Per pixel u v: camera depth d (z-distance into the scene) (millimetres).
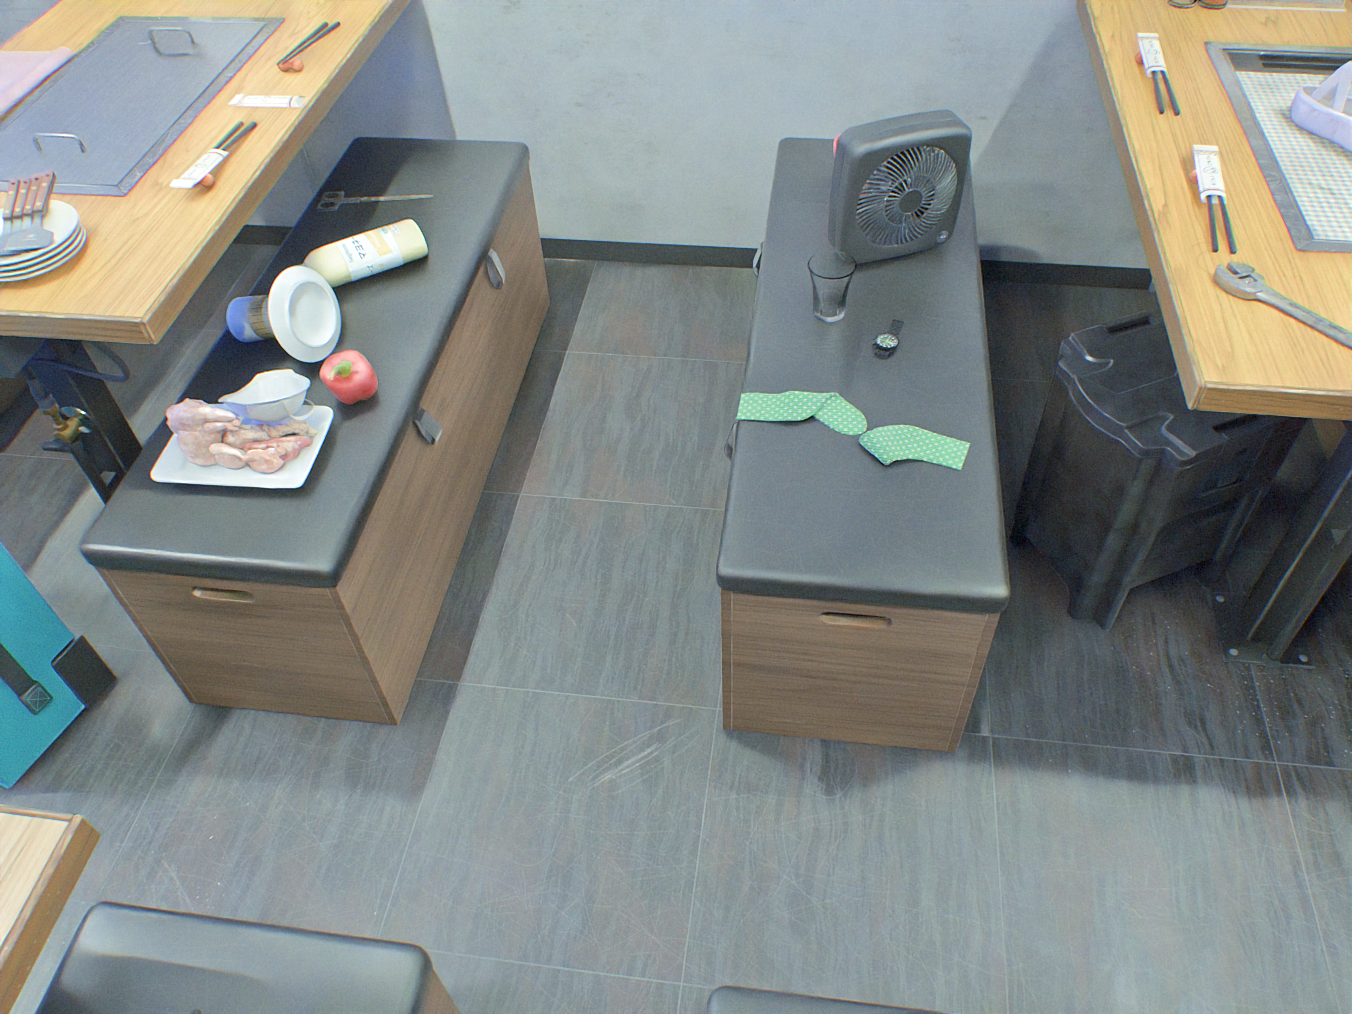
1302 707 1734
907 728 1663
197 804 1684
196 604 1571
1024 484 1887
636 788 1679
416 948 1104
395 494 1674
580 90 2325
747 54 2215
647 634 1880
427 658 1861
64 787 1712
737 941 1512
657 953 1504
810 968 1483
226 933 1116
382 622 1662
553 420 2265
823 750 1713
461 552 2023
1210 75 1756
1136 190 1550
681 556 1998
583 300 2548
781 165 2126
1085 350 1683
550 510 2089
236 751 1747
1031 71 2159
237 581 1510
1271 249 1417
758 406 1636
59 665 1706
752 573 1425
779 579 1421
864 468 1542
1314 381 1237
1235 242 1431
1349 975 1448
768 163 2395
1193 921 1507
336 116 2452
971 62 2163
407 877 1592
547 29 2232
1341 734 1698
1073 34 2093
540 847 1618
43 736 1720
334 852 1623
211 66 1896
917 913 1530
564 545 2027
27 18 2367
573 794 1676
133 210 1582
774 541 1456
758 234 2537
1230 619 1848
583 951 1509
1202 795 1636
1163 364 1664
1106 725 1725
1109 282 2503
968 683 1549
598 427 2245
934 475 1528
